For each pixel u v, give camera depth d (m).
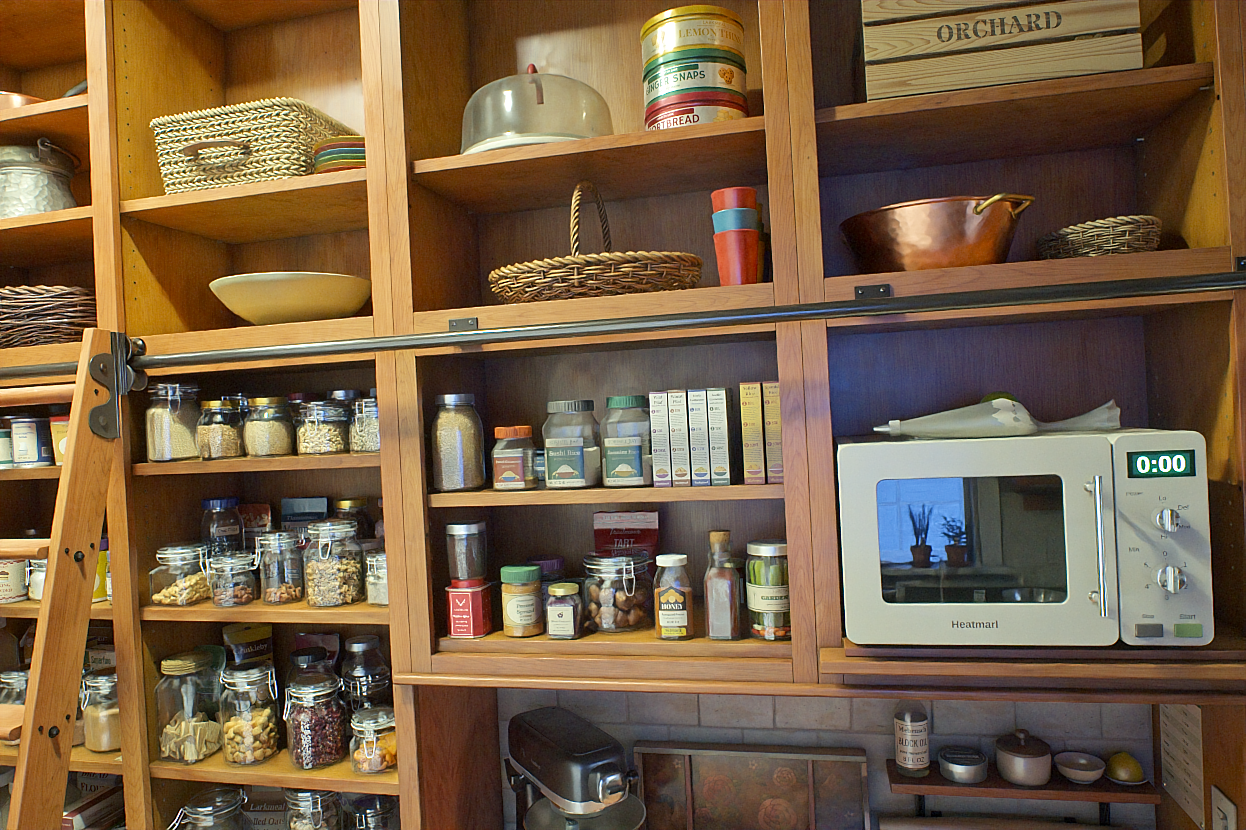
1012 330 1.555
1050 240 1.396
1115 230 1.291
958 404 1.579
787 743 1.666
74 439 1.369
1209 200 1.227
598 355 1.741
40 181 1.752
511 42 1.777
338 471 1.885
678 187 1.647
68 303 1.734
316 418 1.538
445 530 1.568
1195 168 1.266
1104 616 1.124
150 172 1.703
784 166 1.292
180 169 1.631
